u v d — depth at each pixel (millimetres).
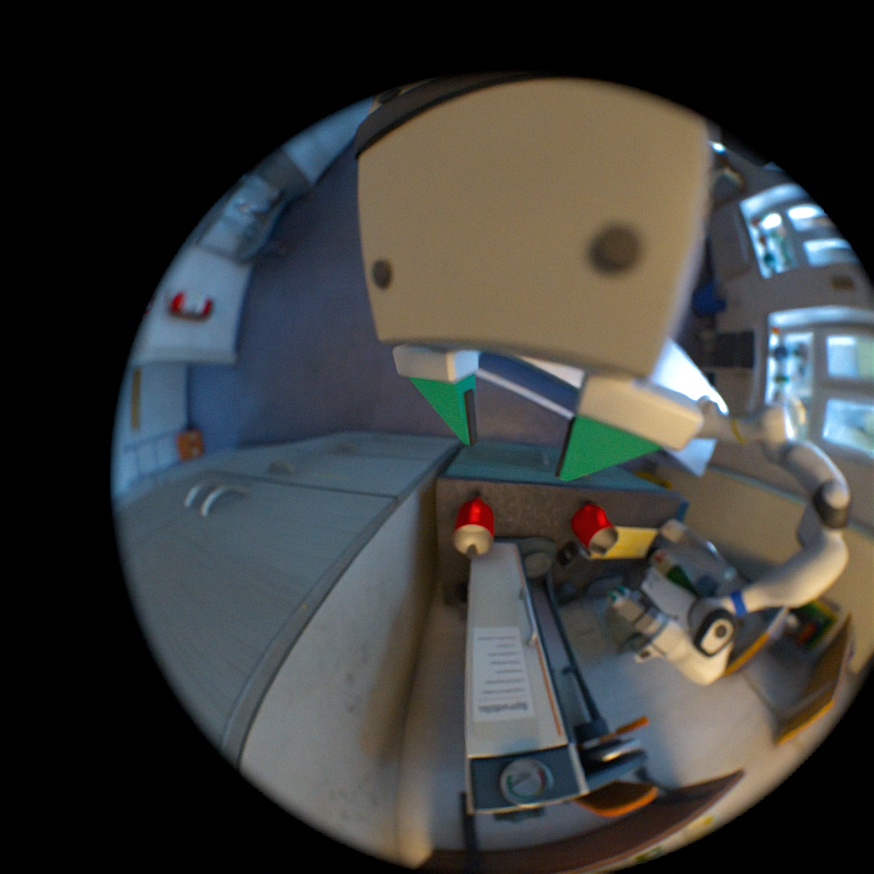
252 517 160
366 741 98
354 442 756
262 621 67
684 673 230
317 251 603
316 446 609
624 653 408
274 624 72
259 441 971
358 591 191
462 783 124
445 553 498
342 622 147
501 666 195
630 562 622
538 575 529
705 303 1005
